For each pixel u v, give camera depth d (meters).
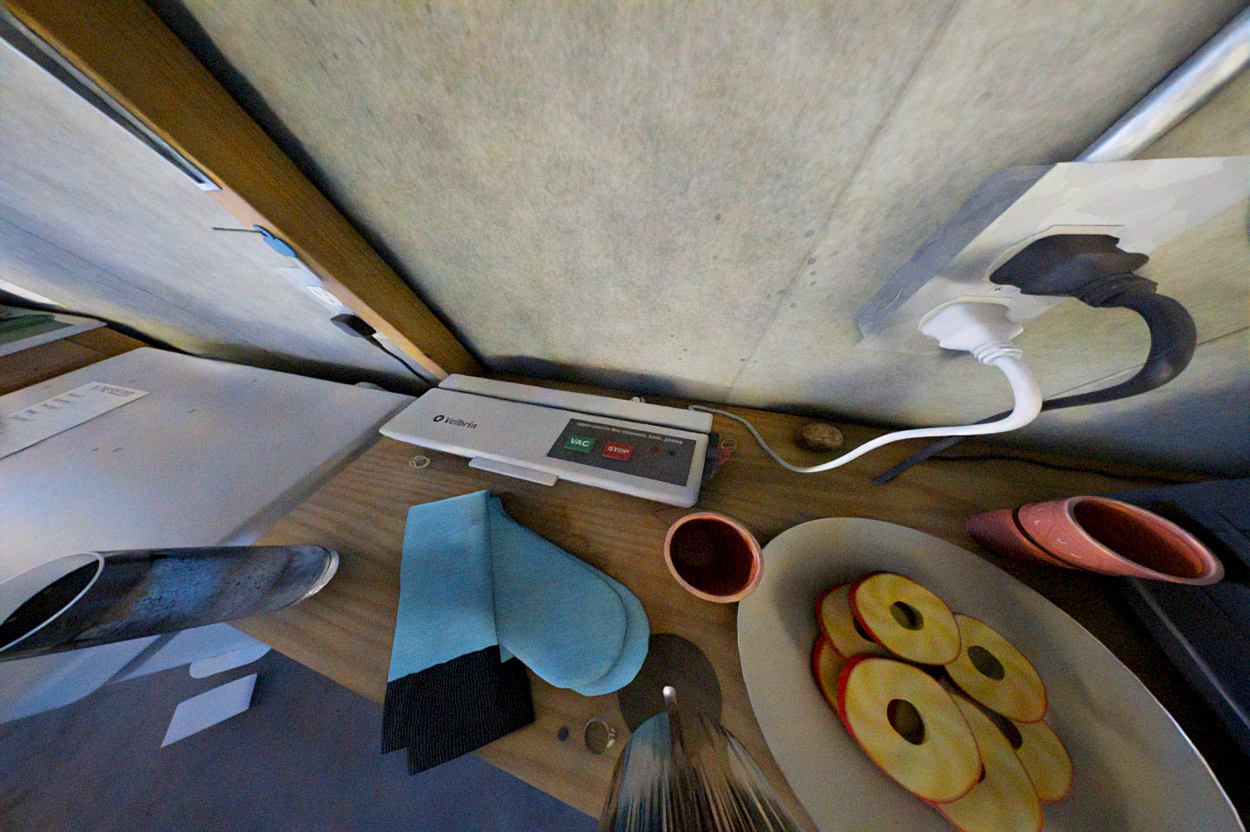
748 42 0.114
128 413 0.496
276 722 0.724
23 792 0.662
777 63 0.117
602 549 0.249
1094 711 0.163
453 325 0.367
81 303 0.707
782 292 0.210
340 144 0.191
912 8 0.099
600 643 0.200
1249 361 0.175
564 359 0.376
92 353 0.774
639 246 0.205
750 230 0.177
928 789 0.138
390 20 0.133
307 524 0.281
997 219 0.117
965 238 0.132
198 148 0.169
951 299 0.150
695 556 0.236
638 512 0.272
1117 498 0.212
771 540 0.232
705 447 0.249
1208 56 0.088
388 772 0.656
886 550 0.230
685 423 0.272
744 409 0.366
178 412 0.491
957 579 0.213
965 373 0.236
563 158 0.167
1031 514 0.203
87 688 0.259
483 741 0.171
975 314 0.141
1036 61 0.103
